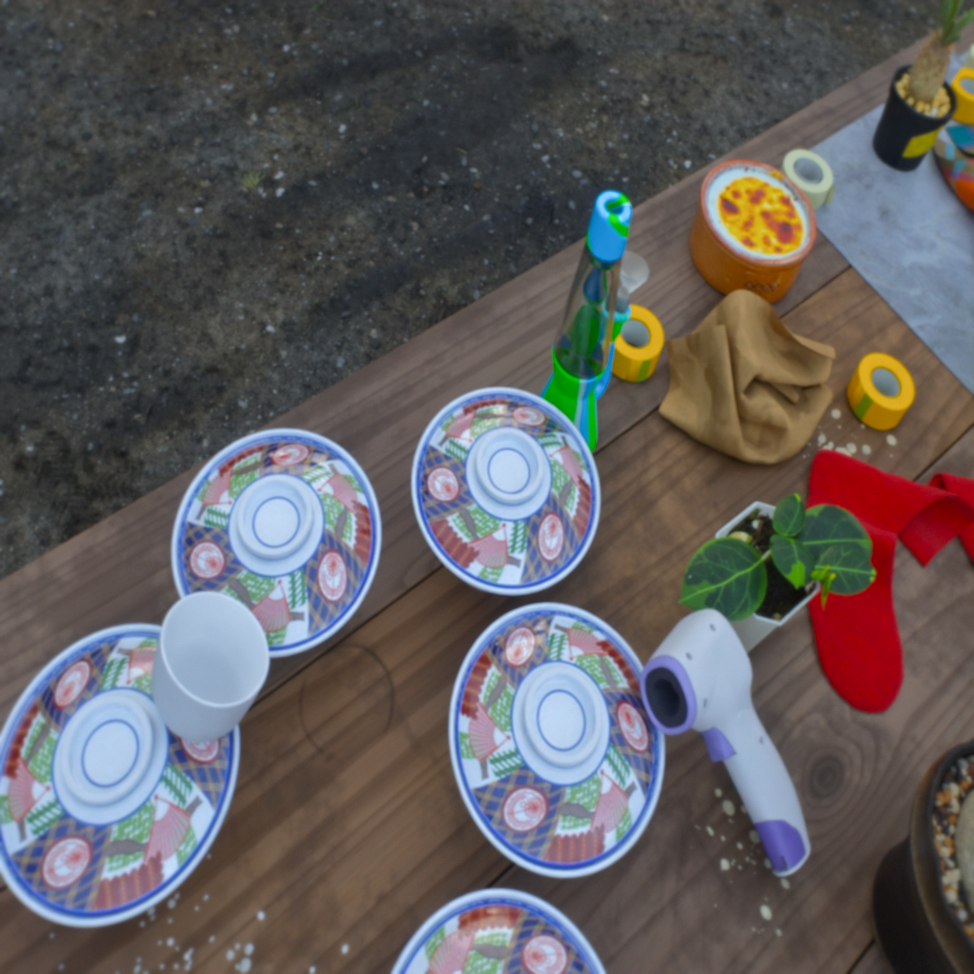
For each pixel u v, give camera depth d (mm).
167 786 485
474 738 526
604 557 677
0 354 1618
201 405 1619
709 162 2132
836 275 862
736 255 789
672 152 2133
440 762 586
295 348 1708
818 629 664
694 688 522
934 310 851
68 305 1690
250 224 1849
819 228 888
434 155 2022
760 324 751
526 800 508
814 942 561
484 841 566
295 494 578
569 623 572
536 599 652
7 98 1939
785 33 2439
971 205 913
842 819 602
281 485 576
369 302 1787
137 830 473
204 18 2156
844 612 675
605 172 2068
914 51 1066
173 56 2074
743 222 814
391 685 607
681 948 550
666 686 542
